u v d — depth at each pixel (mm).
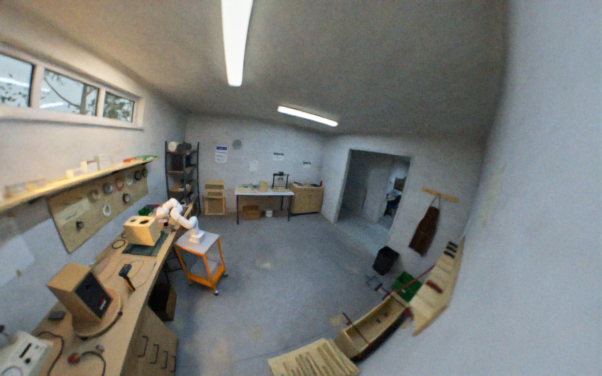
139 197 1048
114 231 596
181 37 438
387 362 253
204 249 1102
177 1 197
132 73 568
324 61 809
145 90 873
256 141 3306
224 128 2869
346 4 316
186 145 1972
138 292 378
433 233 1466
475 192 1032
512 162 165
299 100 1741
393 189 5209
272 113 2635
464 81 448
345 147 3406
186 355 445
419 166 1797
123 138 723
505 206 167
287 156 3786
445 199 1410
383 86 953
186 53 611
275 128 3431
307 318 1183
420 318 303
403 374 111
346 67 832
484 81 337
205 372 382
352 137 3183
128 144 814
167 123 1613
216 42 576
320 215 4149
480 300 100
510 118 176
